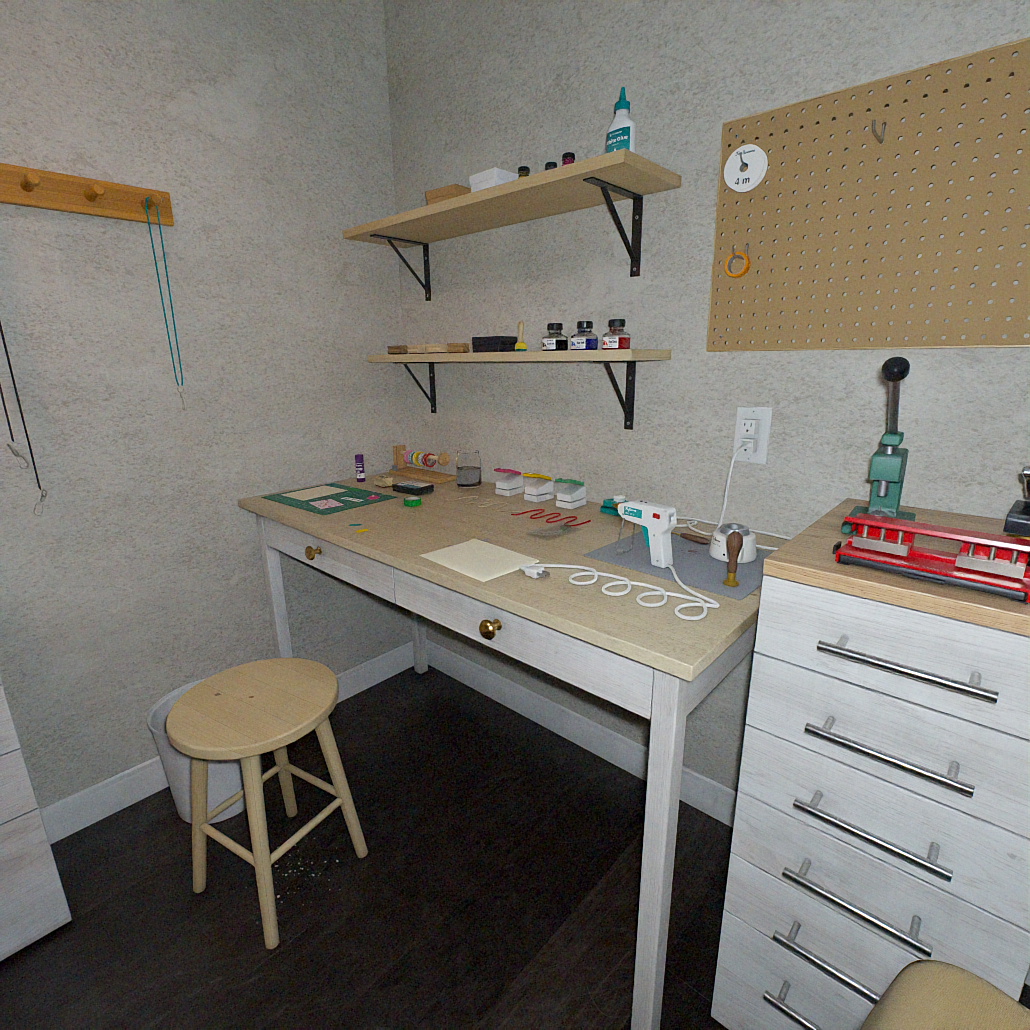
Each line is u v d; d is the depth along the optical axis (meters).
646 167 1.041
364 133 1.621
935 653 0.628
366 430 1.798
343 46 1.533
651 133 1.164
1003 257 0.831
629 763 1.546
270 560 1.545
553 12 1.254
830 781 0.737
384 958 1.074
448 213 1.328
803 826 0.775
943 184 0.859
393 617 2.012
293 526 1.316
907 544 0.686
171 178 1.296
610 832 1.356
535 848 1.314
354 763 1.599
